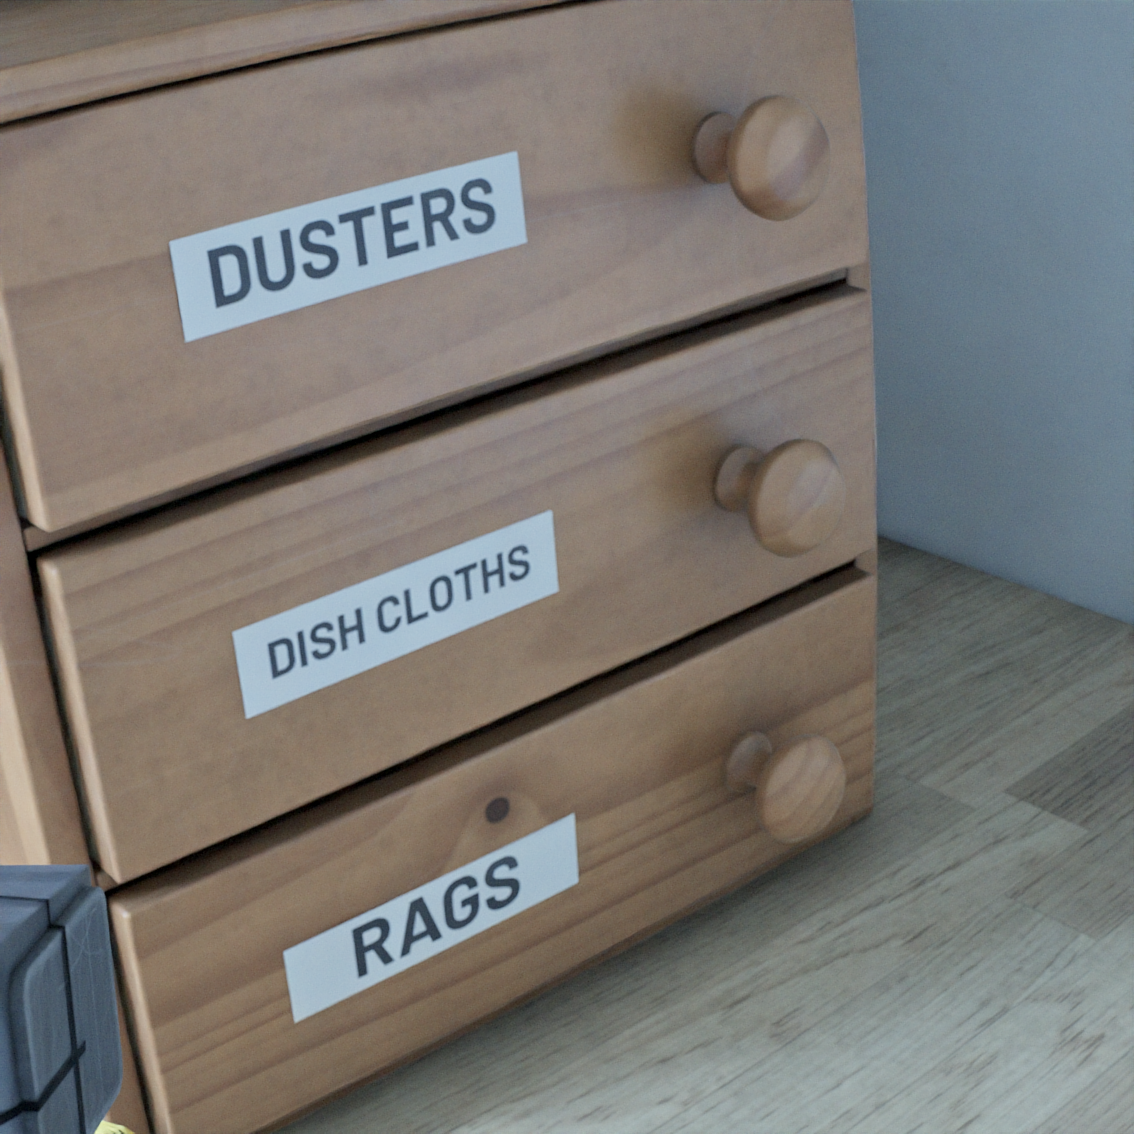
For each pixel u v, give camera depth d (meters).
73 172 0.401
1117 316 0.684
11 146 0.392
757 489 0.506
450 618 0.496
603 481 0.508
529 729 0.527
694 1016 0.559
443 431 0.476
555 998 0.579
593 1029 0.562
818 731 0.591
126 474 0.433
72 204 0.404
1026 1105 0.494
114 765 0.458
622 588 0.525
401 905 0.521
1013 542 0.777
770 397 0.531
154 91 0.405
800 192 0.468
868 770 0.612
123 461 0.432
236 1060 0.510
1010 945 0.560
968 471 0.786
